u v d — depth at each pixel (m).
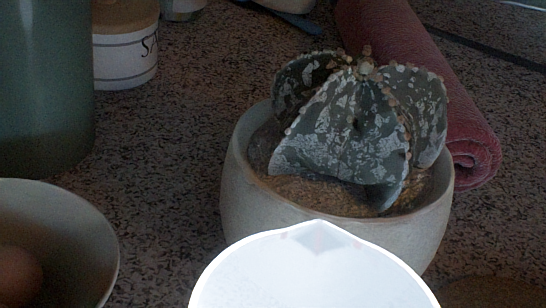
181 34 0.730
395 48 0.612
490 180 0.574
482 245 0.505
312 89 0.393
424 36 0.634
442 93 0.400
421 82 0.392
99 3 0.607
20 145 0.481
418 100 0.391
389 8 0.673
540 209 0.549
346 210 0.384
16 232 0.425
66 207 0.418
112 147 0.551
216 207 0.505
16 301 0.380
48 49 0.449
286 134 0.369
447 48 0.778
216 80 0.659
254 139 0.430
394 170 0.365
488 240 0.510
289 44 0.740
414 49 0.604
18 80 0.450
